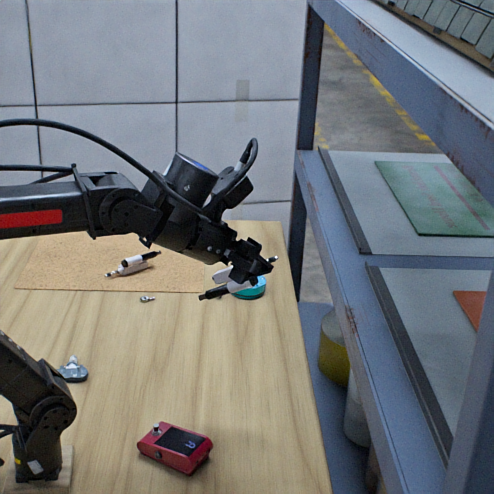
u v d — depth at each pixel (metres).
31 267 1.502
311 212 1.399
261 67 2.471
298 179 1.629
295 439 1.054
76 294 1.413
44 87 2.302
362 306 1.021
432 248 1.209
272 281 1.500
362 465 1.325
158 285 1.456
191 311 1.373
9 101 2.293
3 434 0.907
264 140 2.594
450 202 1.395
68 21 2.234
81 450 1.013
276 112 2.560
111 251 1.588
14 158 2.375
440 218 1.318
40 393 0.887
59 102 2.336
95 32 2.270
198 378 1.180
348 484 1.279
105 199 0.809
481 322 0.508
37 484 0.934
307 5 1.548
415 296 1.053
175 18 2.321
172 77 2.402
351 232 1.247
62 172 0.842
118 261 1.545
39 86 2.297
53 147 2.395
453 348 0.930
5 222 0.773
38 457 0.917
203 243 0.902
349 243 1.215
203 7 2.329
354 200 1.395
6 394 0.863
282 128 2.593
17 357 0.853
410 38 0.840
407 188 1.456
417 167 1.581
